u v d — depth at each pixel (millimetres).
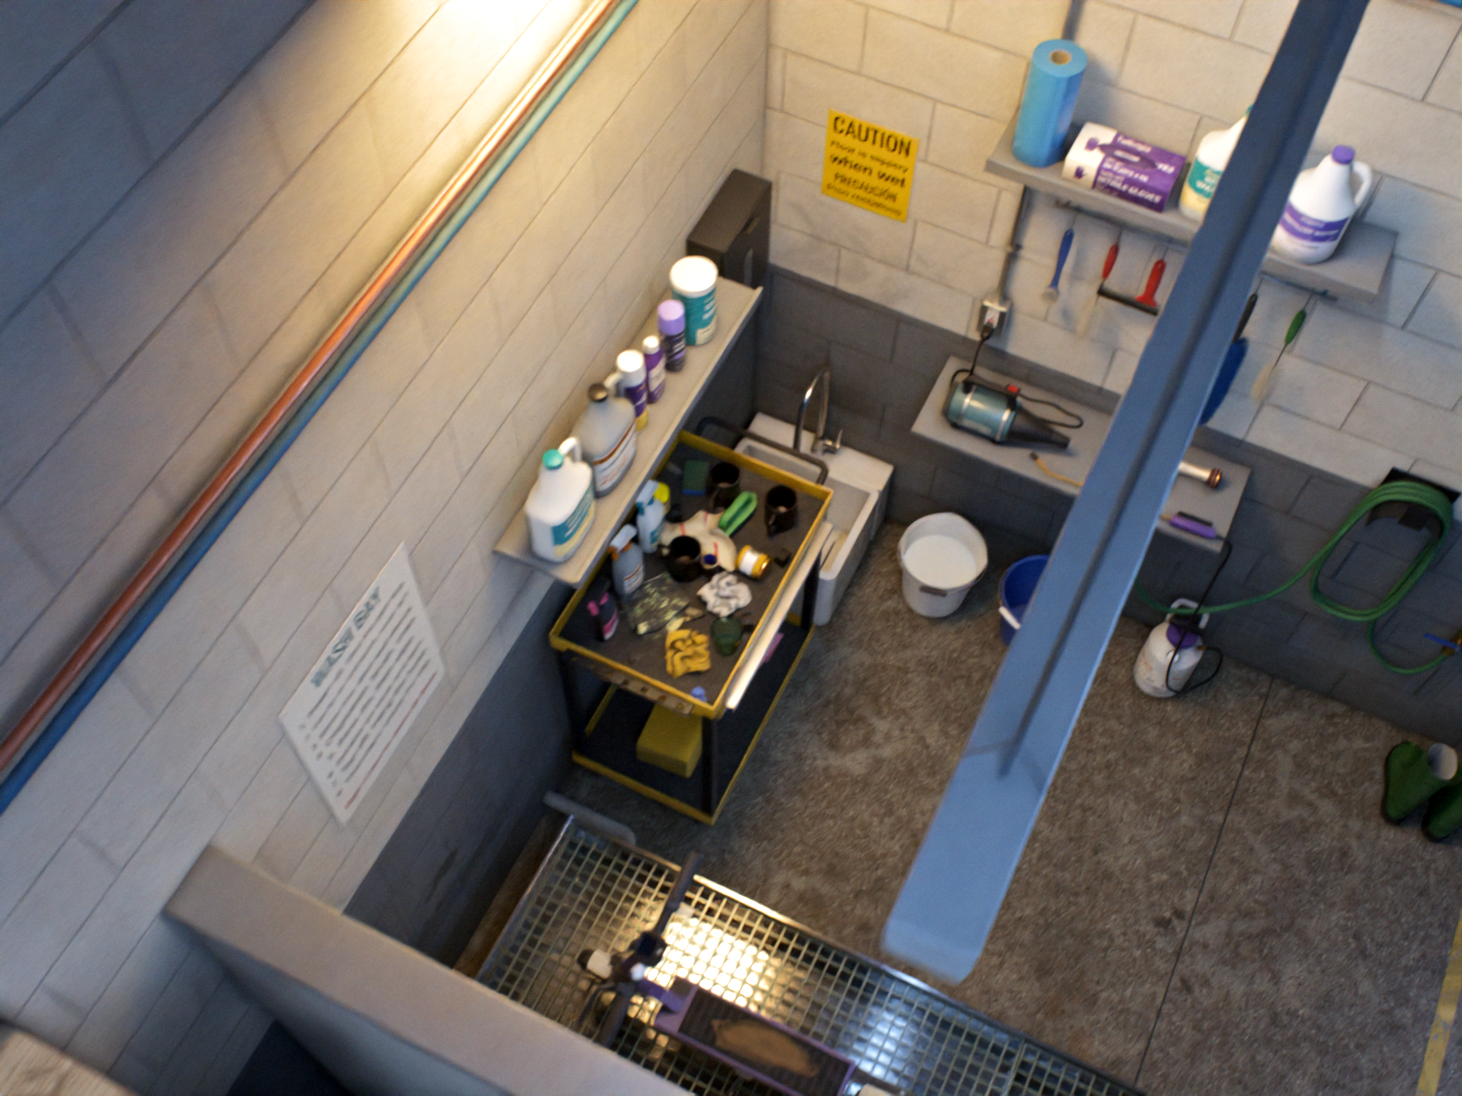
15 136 1617
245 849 2820
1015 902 4508
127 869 2449
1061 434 4116
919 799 4674
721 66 3498
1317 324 3654
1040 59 3232
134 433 2011
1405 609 4341
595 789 4685
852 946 4437
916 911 1341
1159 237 3617
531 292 3016
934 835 1378
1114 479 1579
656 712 4530
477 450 3079
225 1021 3048
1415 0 2907
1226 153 3192
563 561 3354
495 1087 2470
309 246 2219
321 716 2886
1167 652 4660
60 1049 2479
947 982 4385
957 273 4083
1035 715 1440
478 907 4389
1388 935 4463
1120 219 3674
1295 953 4434
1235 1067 4266
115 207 1804
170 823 2519
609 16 2783
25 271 1709
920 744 4769
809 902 4505
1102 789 4694
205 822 2632
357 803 3223
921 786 4696
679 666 3870
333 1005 2635
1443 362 3571
